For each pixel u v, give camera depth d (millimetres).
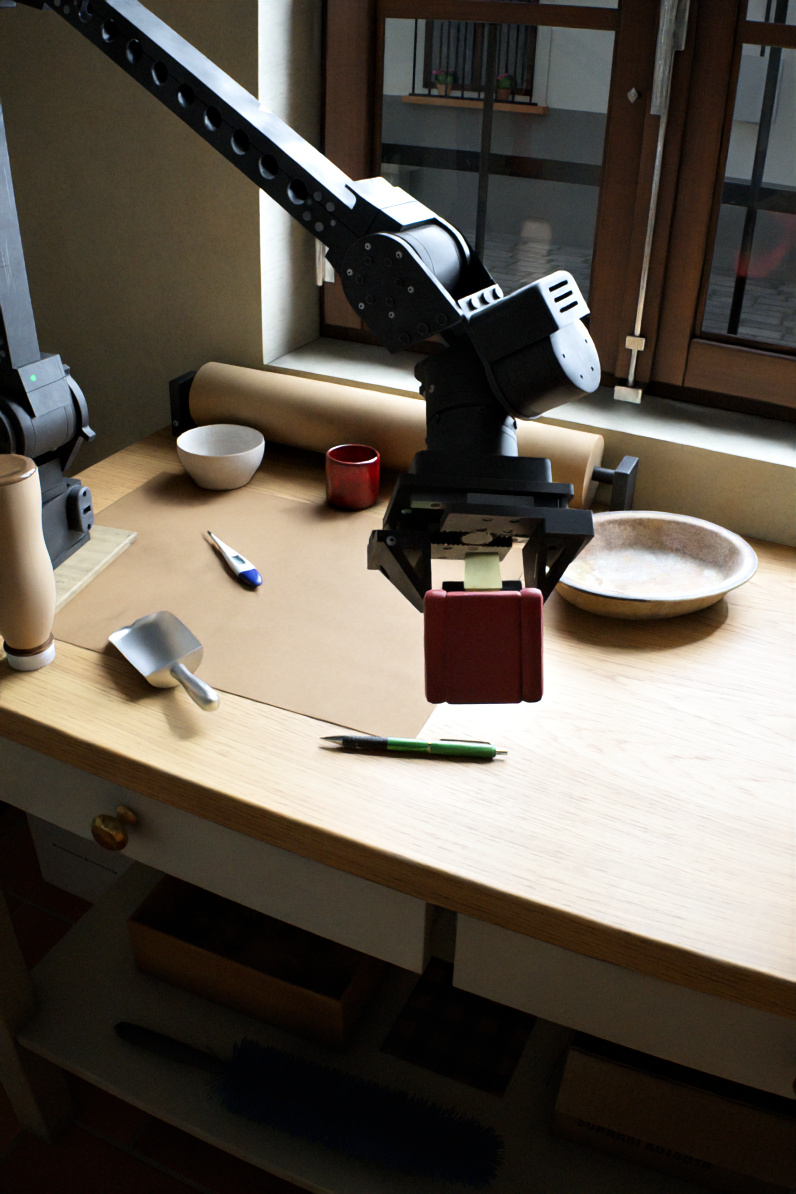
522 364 583
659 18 921
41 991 1178
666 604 895
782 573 1018
